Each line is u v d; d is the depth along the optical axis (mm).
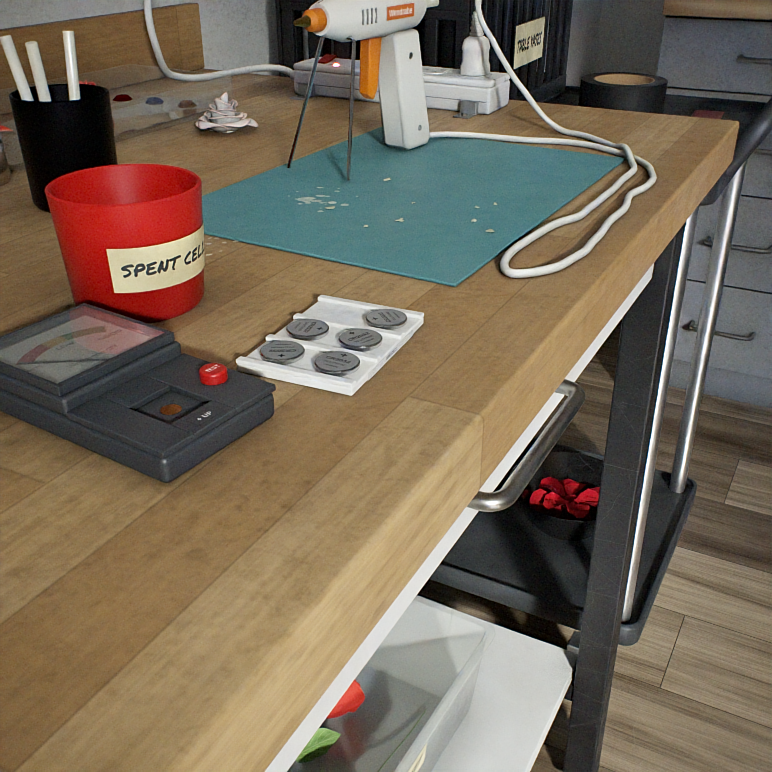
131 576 278
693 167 693
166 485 321
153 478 325
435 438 349
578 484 1460
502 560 1368
